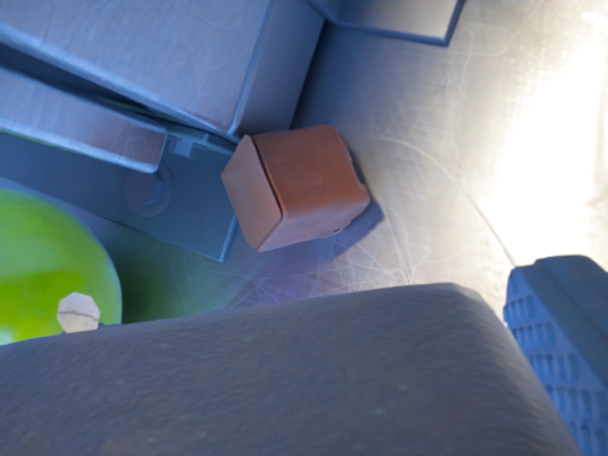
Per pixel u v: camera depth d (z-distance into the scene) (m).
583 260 0.094
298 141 0.191
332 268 0.214
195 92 0.170
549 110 0.183
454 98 0.194
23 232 0.203
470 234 0.193
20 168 0.274
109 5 0.138
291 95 0.207
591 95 0.178
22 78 0.150
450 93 0.195
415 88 0.200
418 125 0.200
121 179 0.249
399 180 0.203
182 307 0.242
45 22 0.128
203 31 0.164
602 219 0.177
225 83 0.179
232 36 0.174
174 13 0.154
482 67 0.190
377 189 0.206
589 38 0.177
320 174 0.190
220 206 0.229
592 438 0.071
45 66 0.207
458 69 0.194
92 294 0.211
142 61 0.152
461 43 0.193
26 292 0.197
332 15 0.203
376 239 0.207
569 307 0.083
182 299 0.242
